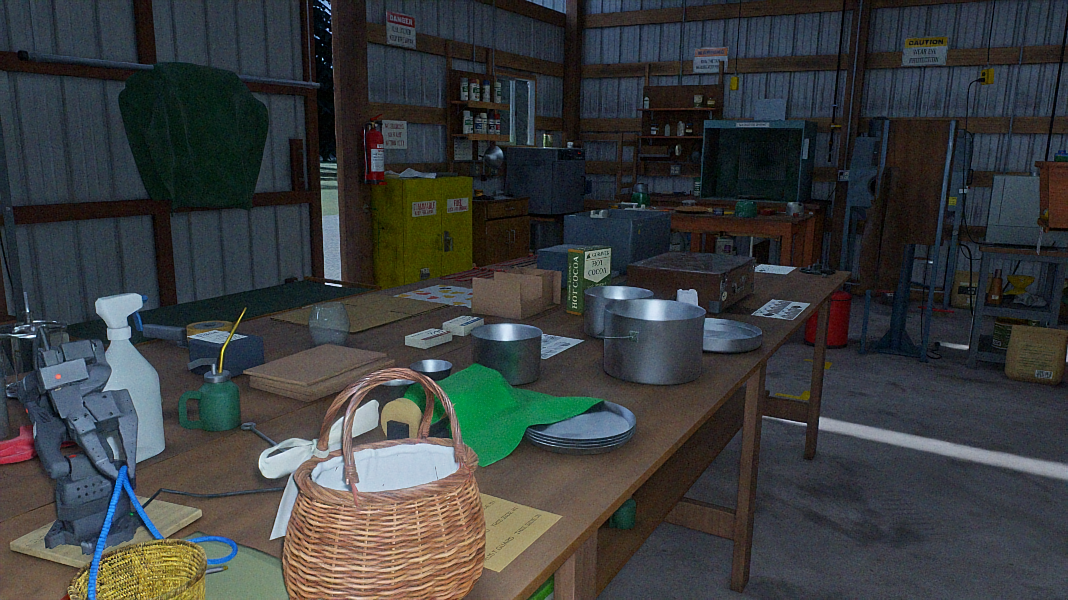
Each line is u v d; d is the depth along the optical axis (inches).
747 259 105.87
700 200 287.99
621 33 322.81
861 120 280.65
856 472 130.43
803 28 286.40
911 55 268.98
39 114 152.47
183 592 29.29
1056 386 180.49
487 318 91.01
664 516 92.63
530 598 66.66
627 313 73.69
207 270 190.81
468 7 268.31
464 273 122.56
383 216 225.37
